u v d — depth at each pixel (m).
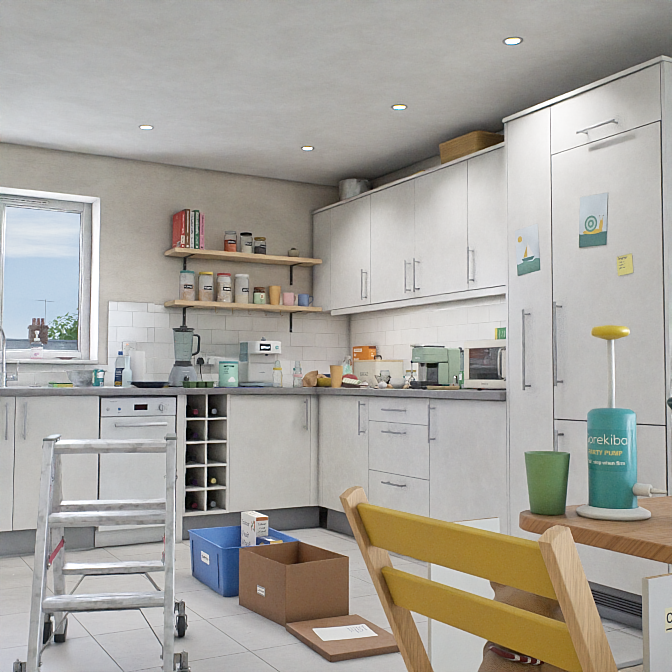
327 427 5.337
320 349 6.130
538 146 3.738
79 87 4.141
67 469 4.638
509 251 3.885
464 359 4.381
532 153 3.770
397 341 5.695
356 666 2.829
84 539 4.729
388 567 1.231
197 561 4.024
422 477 4.428
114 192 5.444
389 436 4.713
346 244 5.712
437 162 5.373
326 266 5.953
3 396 4.510
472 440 4.078
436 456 4.327
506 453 3.863
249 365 5.572
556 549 0.885
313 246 6.133
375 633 3.110
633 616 3.283
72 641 3.086
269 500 5.251
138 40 3.562
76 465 4.662
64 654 2.940
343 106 4.416
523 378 3.717
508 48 3.633
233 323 5.802
